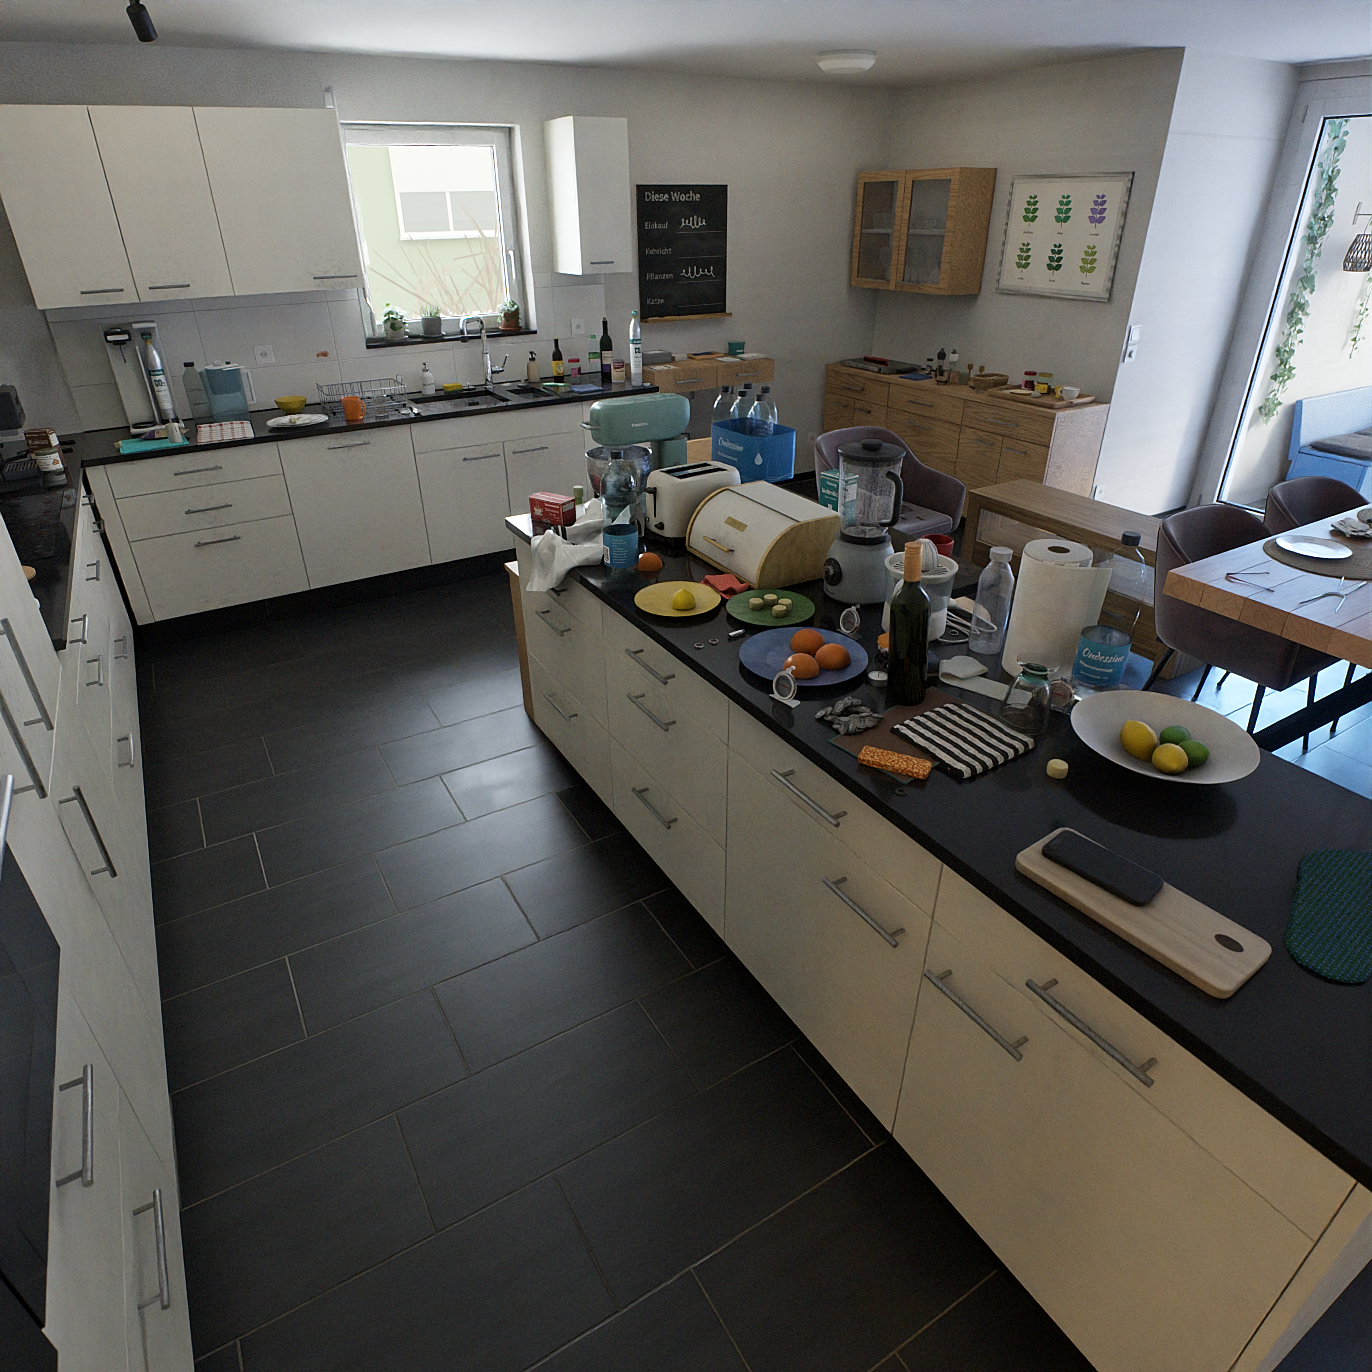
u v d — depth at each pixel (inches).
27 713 61.32
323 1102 75.42
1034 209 183.73
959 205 188.21
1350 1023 39.21
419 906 96.84
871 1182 68.61
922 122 202.99
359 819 110.83
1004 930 49.24
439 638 157.28
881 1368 57.28
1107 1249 48.45
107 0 106.79
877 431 164.77
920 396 203.41
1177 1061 41.05
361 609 169.23
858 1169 69.58
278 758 123.43
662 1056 79.30
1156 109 157.65
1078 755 58.91
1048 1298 54.23
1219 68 156.87
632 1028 82.07
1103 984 42.87
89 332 147.58
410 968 88.89
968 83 189.72
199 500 146.93
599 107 175.07
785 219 207.06
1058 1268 52.63
